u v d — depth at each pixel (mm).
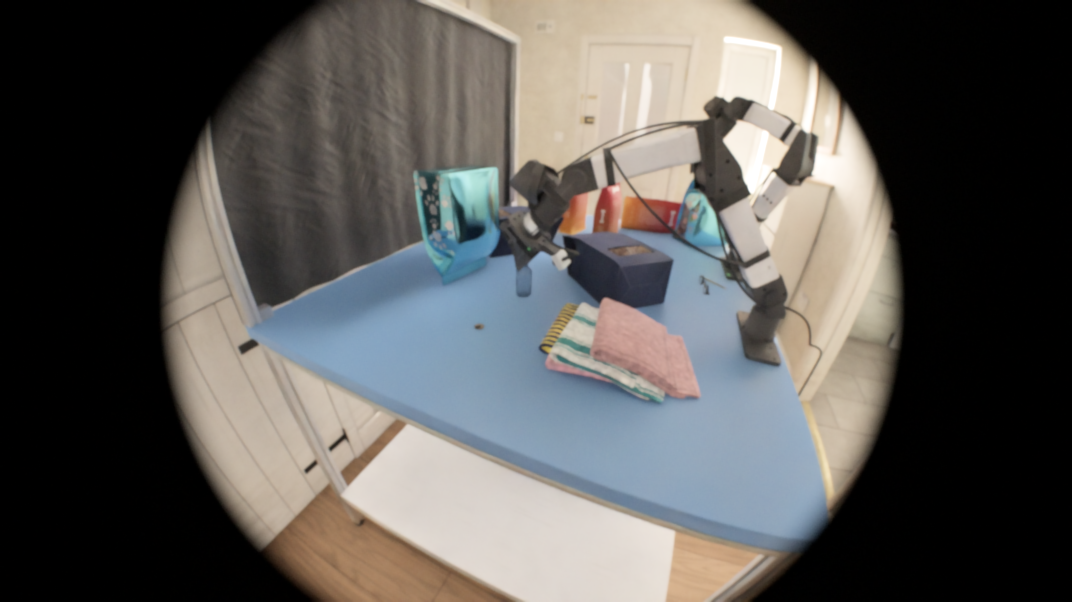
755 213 891
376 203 922
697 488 372
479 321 695
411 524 888
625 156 553
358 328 654
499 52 1295
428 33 921
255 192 615
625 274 704
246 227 619
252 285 654
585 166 568
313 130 691
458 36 1058
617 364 514
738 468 394
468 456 1110
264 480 912
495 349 610
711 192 525
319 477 1132
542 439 436
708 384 540
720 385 538
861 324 2134
